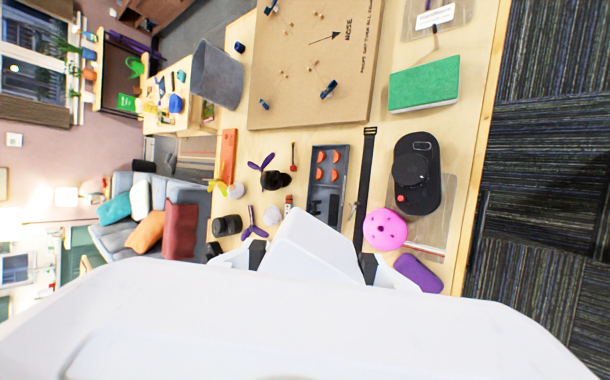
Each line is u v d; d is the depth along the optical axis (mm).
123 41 2775
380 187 375
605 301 738
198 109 1827
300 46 468
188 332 70
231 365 64
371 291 97
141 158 3419
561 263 800
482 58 292
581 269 771
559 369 70
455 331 81
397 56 361
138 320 72
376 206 379
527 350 76
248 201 602
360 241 395
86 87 2836
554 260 810
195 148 2586
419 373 67
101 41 2596
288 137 511
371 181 385
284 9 499
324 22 430
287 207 494
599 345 744
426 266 328
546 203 825
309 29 454
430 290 313
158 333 69
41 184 2641
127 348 66
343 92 402
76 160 2851
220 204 690
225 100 601
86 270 2005
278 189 530
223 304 82
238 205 630
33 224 2632
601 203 745
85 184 2949
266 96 534
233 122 651
